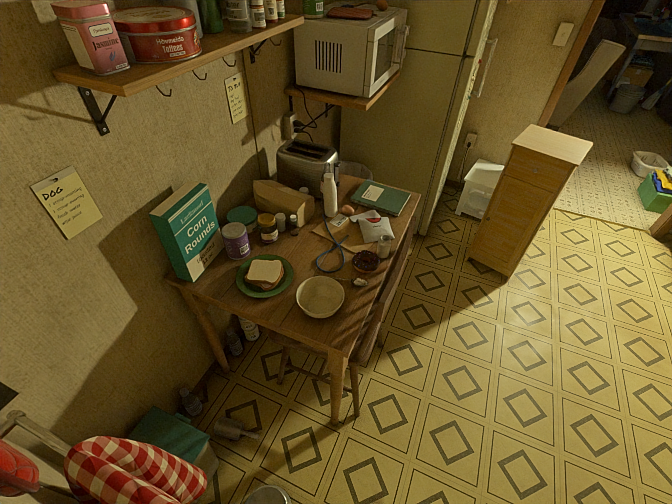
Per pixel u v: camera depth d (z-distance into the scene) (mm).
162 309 1248
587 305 2101
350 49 1362
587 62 3145
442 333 1929
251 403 1624
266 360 1782
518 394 1693
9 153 693
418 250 2404
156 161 1028
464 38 1603
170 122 1032
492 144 2627
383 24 1346
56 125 755
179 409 1539
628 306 2104
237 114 1299
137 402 1275
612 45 2995
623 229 2637
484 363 1806
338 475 1426
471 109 2528
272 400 1637
